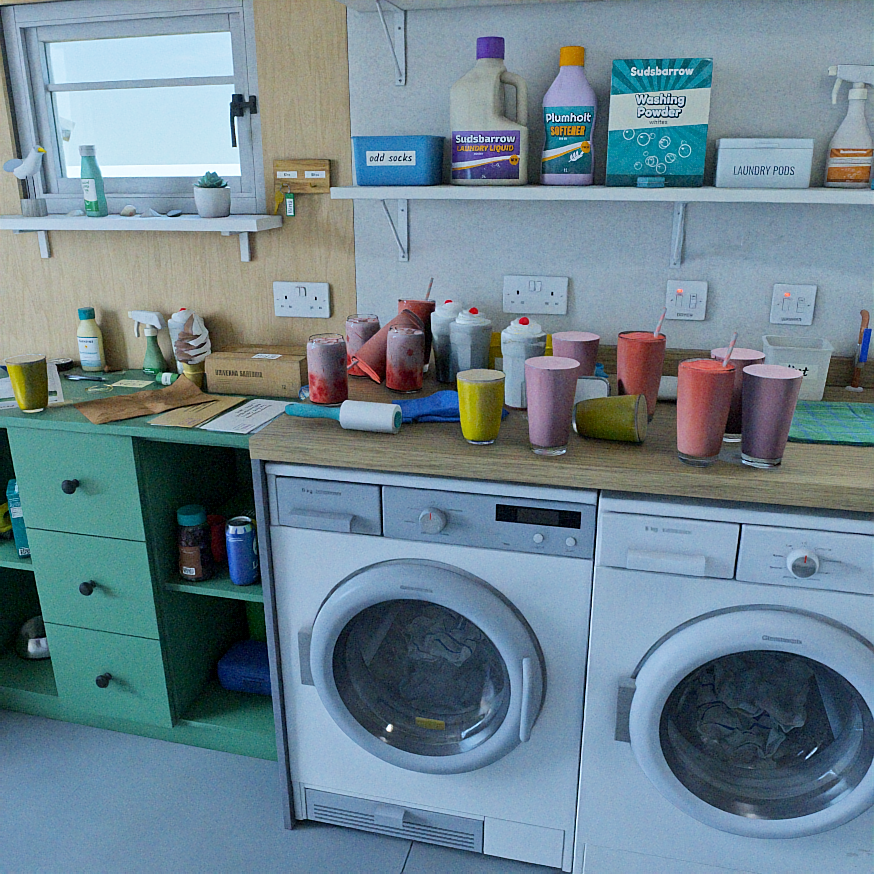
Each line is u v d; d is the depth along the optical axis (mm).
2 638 2229
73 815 1780
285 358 1868
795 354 1590
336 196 1652
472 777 1590
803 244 1667
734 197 1471
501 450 1355
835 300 1686
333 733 1641
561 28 1648
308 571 1527
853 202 1426
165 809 1799
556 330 1851
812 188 1539
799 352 1586
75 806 1806
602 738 1460
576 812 1612
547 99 1626
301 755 1682
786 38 1556
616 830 1519
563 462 1300
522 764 1551
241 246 1960
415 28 1716
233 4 1821
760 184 1535
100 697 1978
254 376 1882
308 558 1518
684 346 1793
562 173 1655
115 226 1884
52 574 1886
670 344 1799
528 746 1534
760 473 1249
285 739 1673
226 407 1792
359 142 1669
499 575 1430
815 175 1621
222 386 1909
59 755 1964
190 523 1810
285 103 1835
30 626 2279
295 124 1845
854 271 1659
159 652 1881
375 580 1450
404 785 1640
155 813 1788
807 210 1645
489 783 1585
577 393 1469
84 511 1801
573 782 1535
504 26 1673
